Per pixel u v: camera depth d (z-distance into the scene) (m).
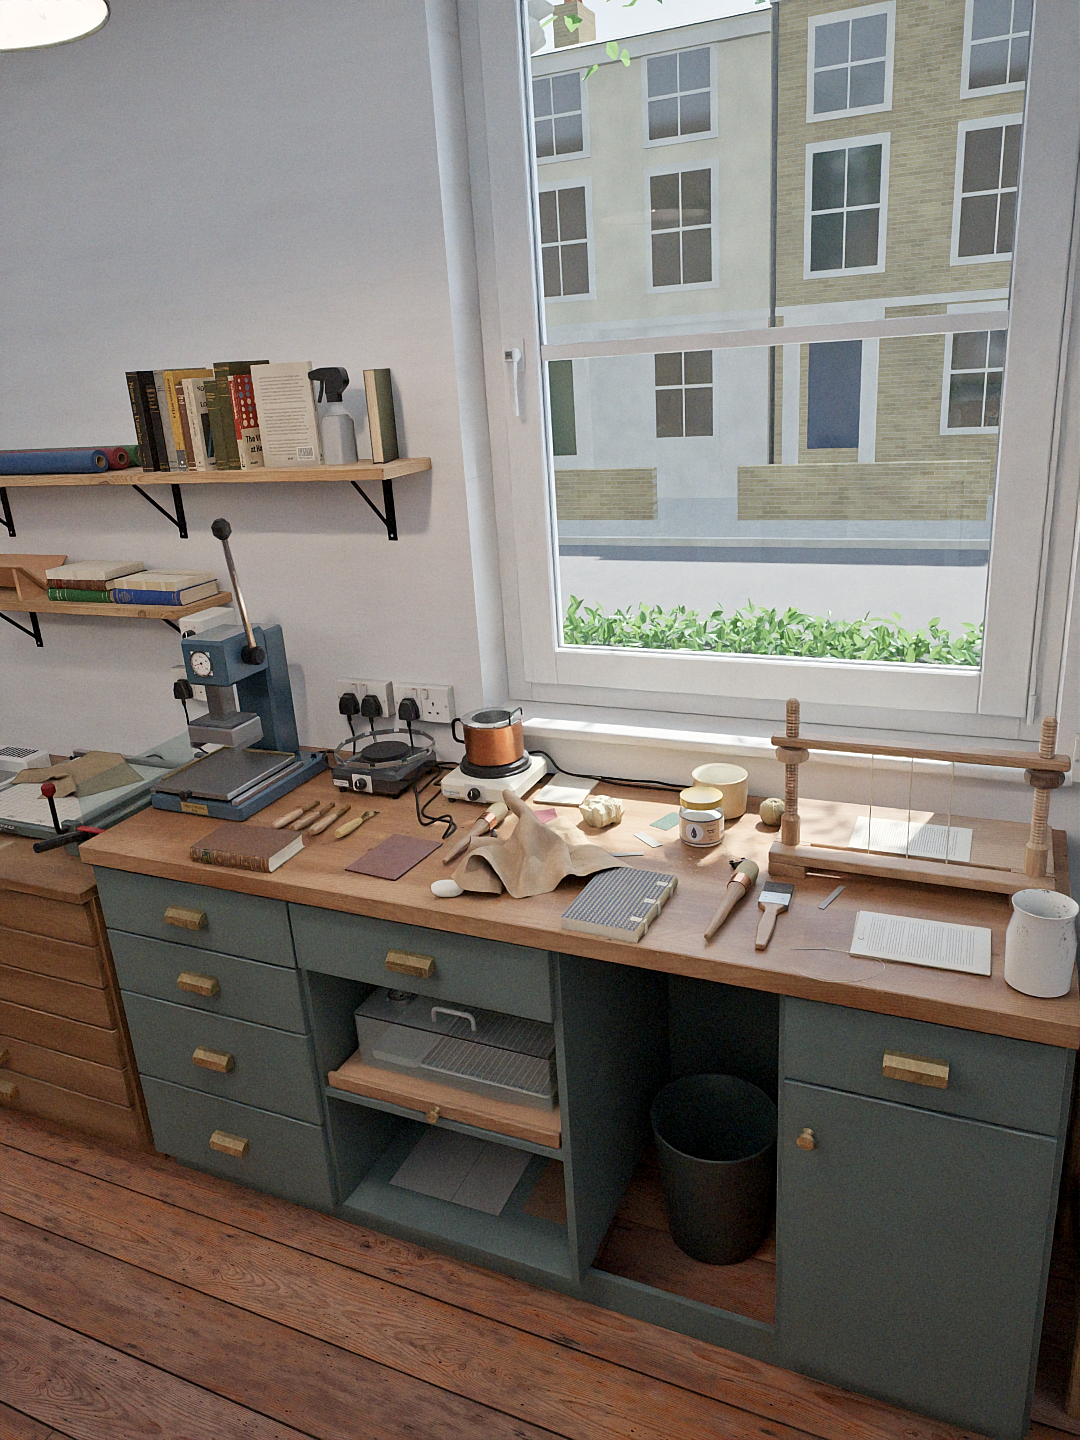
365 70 2.048
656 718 2.330
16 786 2.732
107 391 2.580
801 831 1.908
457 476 2.250
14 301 2.612
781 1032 1.636
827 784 2.122
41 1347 2.059
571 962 1.832
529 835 1.888
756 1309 2.034
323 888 1.916
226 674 2.246
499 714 2.293
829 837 1.877
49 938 2.344
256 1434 1.859
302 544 2.480
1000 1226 1.562
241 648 2.280
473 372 2.242
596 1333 2.007
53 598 2.649
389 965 1.887
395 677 2.491
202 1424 1.884
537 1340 2.001
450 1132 2.416
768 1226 2.224
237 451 2.256
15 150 2.462
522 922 1.753
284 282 2.275
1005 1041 1.465
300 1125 2.181
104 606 2.546
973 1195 1.564
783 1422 1.817
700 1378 1.905
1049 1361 1.892
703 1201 2.065
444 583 2.350
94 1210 2.394
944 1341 1.671
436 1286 2.134
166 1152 2.419
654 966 1.658
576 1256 1.988
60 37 1.248
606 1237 2.224
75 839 2.310
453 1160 2.330
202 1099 2.295
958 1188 1.571
